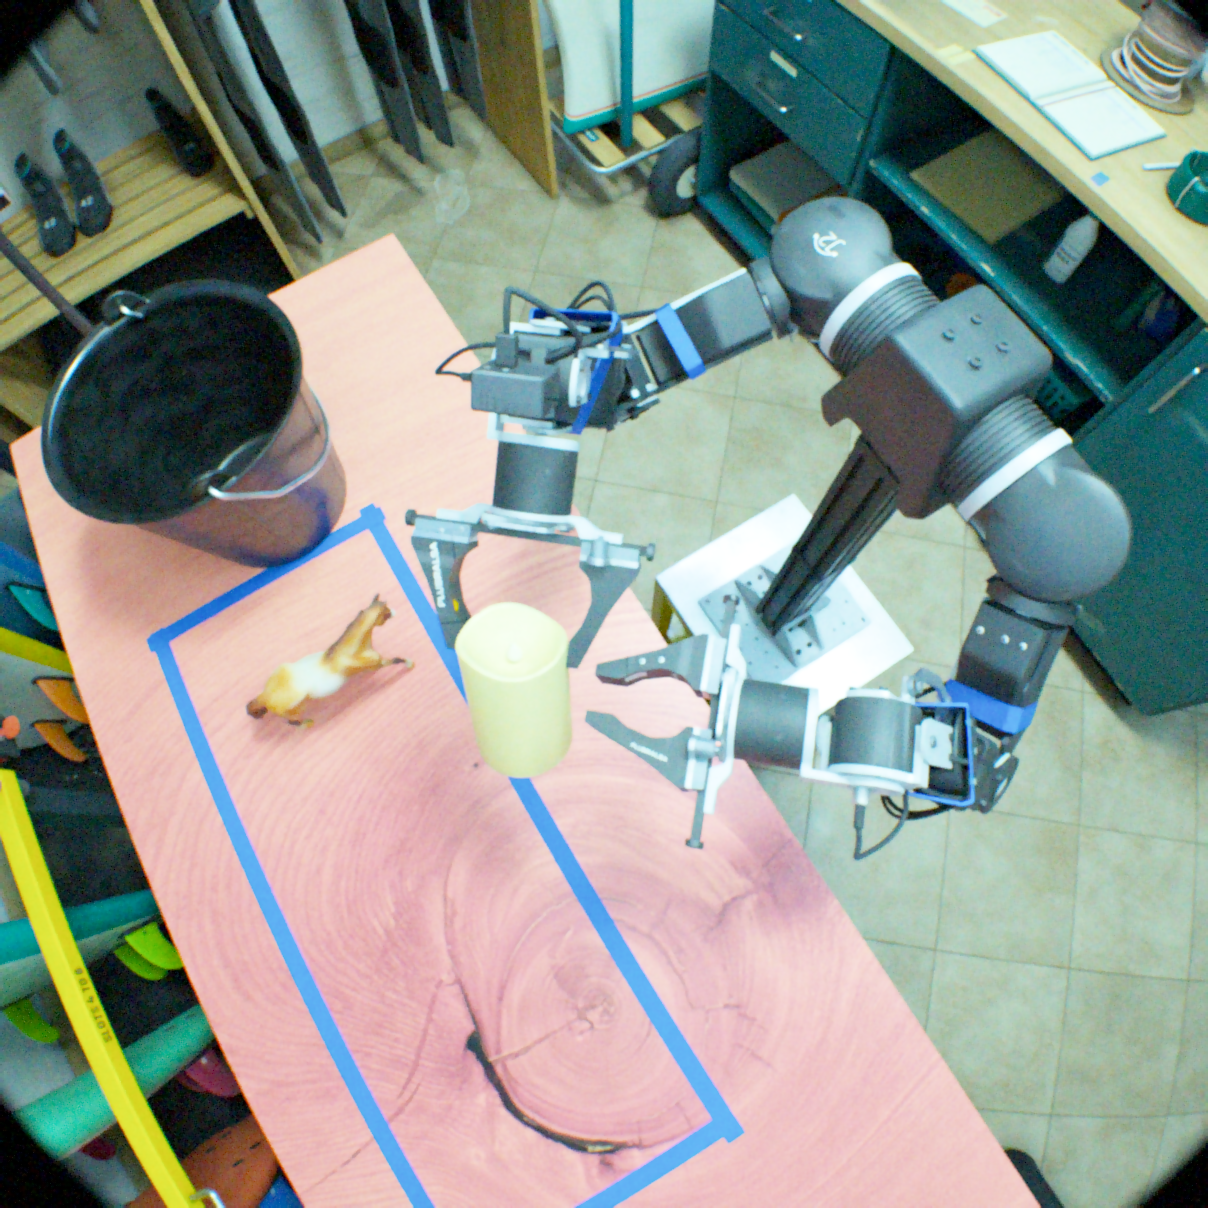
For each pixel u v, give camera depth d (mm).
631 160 1940
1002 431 520
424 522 486
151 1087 903
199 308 774
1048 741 1632
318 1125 713
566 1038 746
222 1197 907
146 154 1703
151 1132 666
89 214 1583
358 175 2237
